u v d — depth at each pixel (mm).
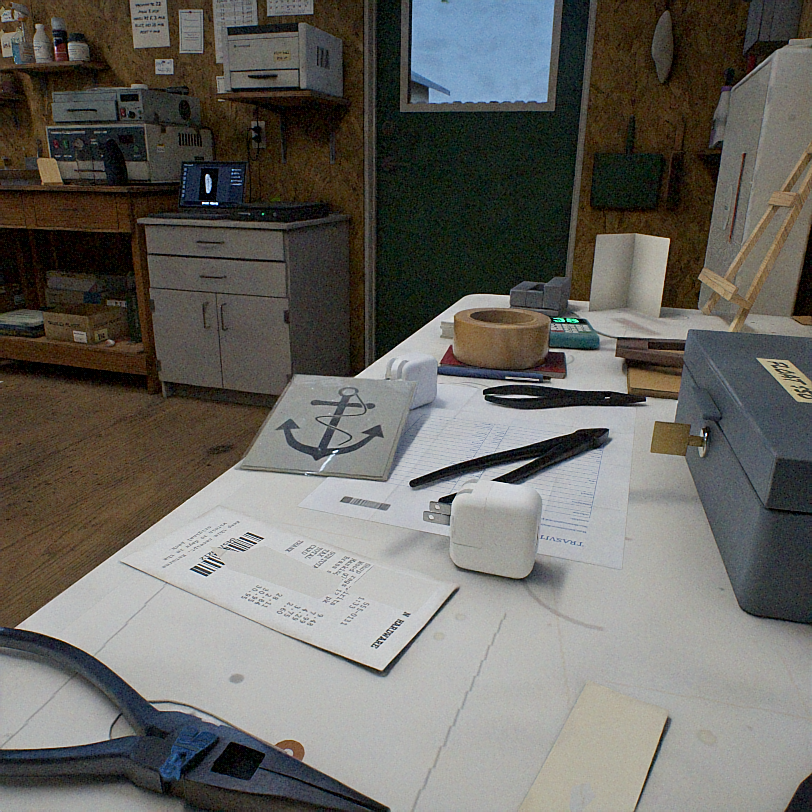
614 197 2604
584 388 701
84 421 2612
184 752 234
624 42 2459
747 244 1011
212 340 2707
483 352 732
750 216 1132
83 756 238
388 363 620
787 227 892
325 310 2878
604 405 650
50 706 276
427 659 309
